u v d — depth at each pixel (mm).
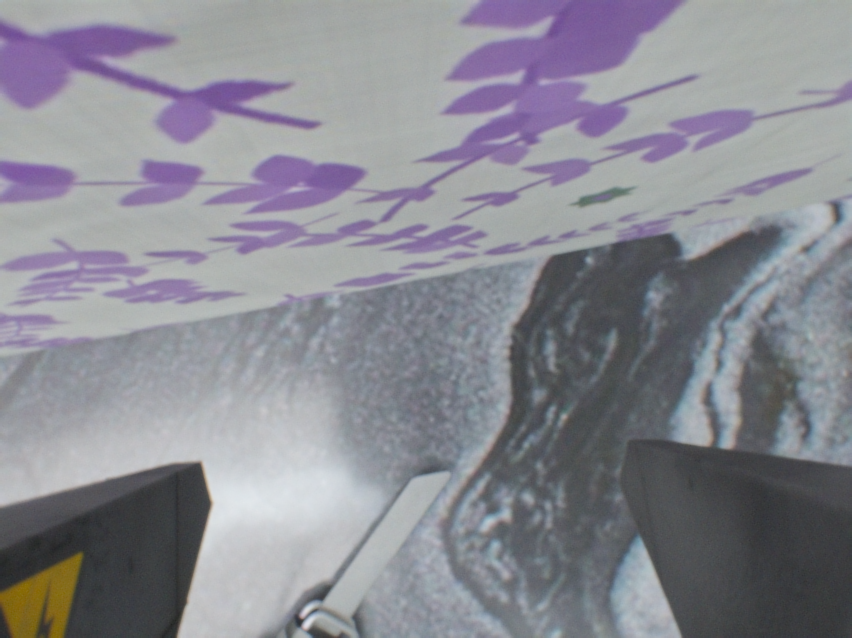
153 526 92
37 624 62
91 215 127
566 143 139
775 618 75
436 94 101
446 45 86
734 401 311
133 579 85
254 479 300
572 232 260
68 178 106
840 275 318
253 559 298
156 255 167
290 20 73
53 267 160
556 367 309
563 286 312
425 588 300
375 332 307
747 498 79
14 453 297
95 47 71
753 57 111
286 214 152
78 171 104
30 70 73
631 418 309
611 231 277
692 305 314
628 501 121
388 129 112
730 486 83
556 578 303
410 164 133
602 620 302
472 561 302
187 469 108
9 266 151
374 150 121
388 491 302
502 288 311
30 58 71
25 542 61
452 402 306
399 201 160
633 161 166
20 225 125
